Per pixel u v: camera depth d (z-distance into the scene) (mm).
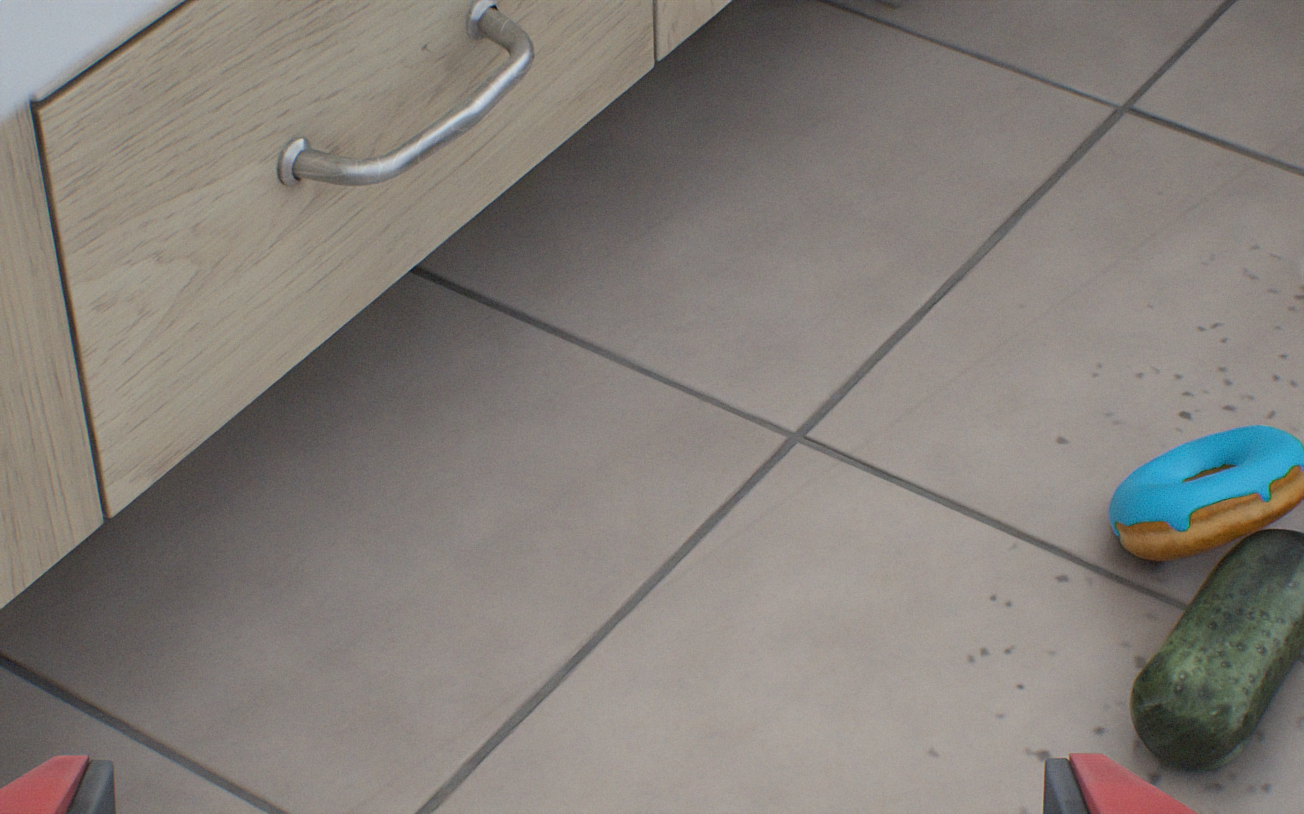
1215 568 1447
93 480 1290
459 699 1454
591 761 1423
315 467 1577
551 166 1762
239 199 1302
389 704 1452
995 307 1660
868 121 1788
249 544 1535
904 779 1410
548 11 1448
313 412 1608
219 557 1529
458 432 1594
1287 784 1403
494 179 1462
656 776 1415
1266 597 1420
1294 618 1419
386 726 1442
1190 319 1649
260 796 1412
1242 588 1424
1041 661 1464
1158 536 1460
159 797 1412
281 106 1303
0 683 1468
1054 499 1547
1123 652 1467
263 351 1357
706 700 1450
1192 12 1864
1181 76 1814
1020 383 1613
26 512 1260
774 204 1731
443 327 1657
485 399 1613
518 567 1519
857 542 1527
